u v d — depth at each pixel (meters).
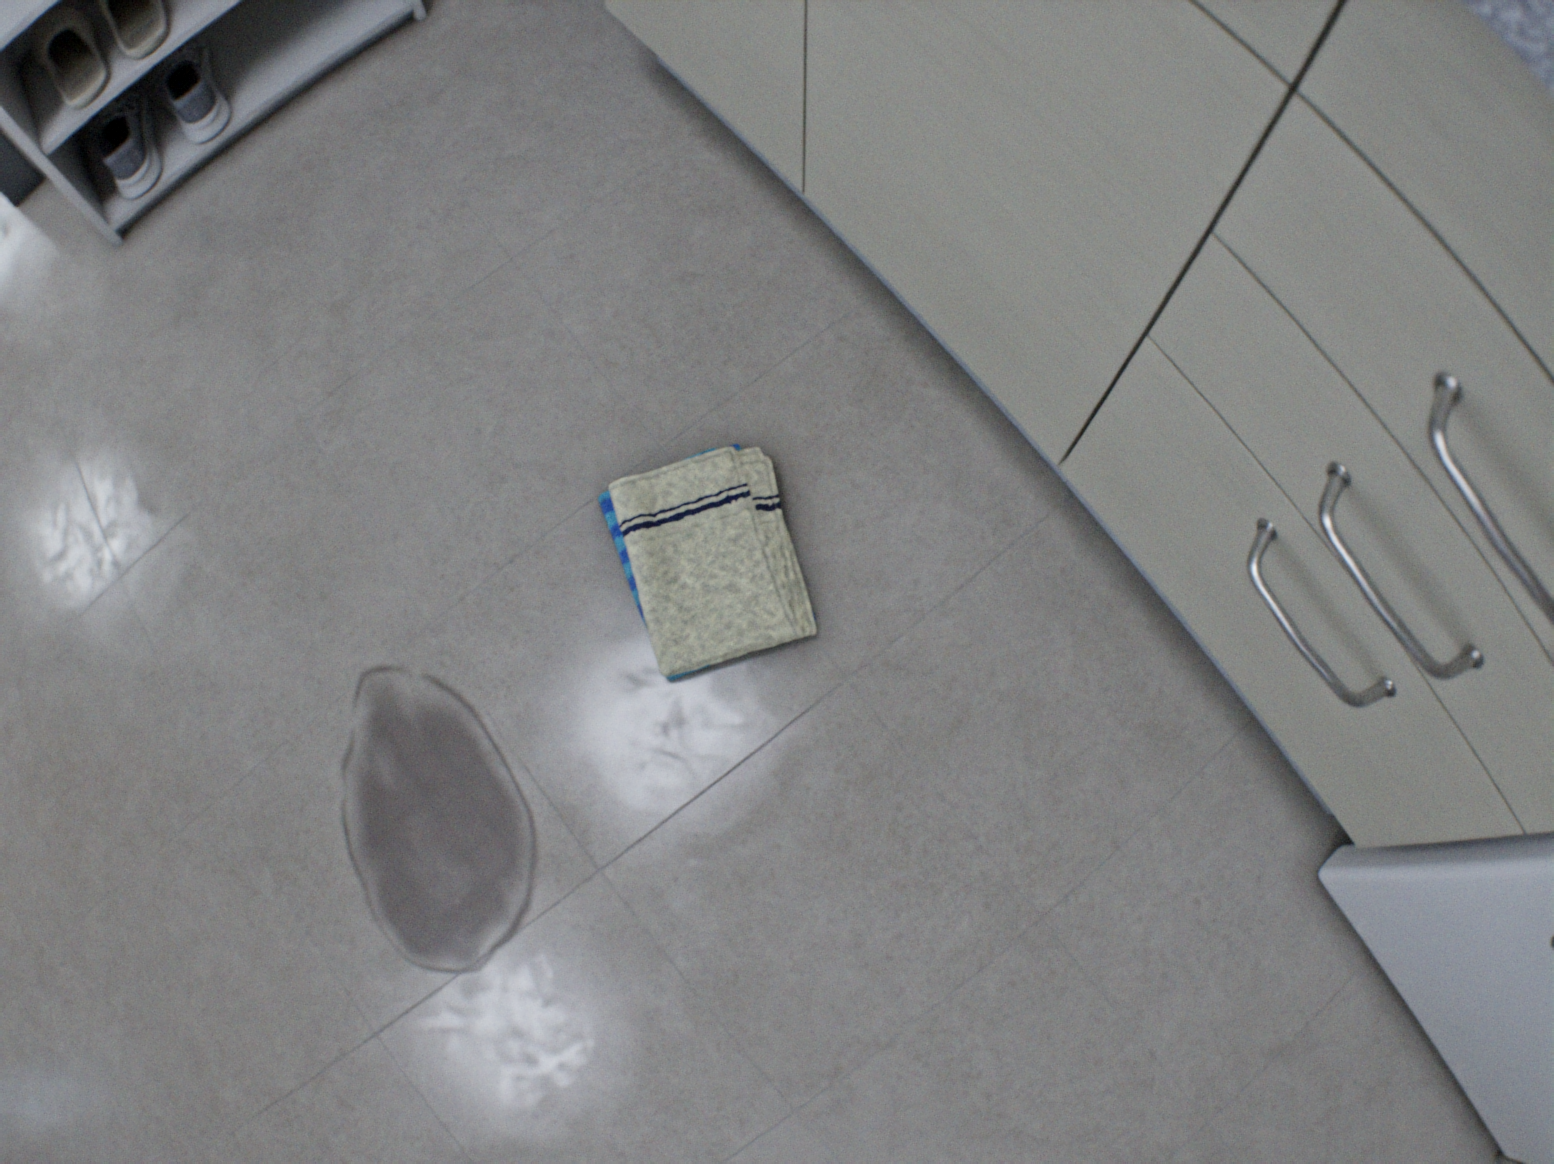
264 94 1.284
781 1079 0.987
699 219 1.250
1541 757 0.559
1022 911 1.031
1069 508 1.146
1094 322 0.773
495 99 1.314
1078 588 1.121
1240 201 0.541
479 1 1.372
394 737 1.084
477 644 1.112
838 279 1.224
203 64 1.280
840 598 1.122
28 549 1.149
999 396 1.008
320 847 1.052
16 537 1.154
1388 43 0.370
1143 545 0.940
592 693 1.097
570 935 1.029
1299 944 1.009
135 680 1.102
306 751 1.080
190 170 1.297
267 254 1.256
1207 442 0.740
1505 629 0.538
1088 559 1.130
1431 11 0.334
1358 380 0.546
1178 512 0.844
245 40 1.321
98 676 1.103
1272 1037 0.981
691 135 1.287
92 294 1.254
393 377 1.200
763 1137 0.969
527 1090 0.982
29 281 1.269
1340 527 0.649
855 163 0.932
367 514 1.153
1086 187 0.665
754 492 1.126
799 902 1.037
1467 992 0.792
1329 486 0.611
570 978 1.017
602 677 1.102
